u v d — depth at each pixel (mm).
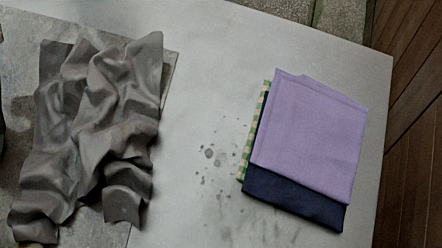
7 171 484
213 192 483
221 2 545
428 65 699
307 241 470
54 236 456
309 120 490
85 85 463
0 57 523
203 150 495
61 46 502
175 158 492
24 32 532
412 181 680
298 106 494
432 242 551
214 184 485
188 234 471
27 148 491
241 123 503
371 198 482
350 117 495
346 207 480
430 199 588
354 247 469
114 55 500
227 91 513
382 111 509
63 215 457
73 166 482
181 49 527
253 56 525
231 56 525
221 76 518
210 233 471
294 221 475
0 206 473
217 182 485
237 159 492
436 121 618
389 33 1043
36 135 491
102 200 441
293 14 1489
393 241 720
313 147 482
